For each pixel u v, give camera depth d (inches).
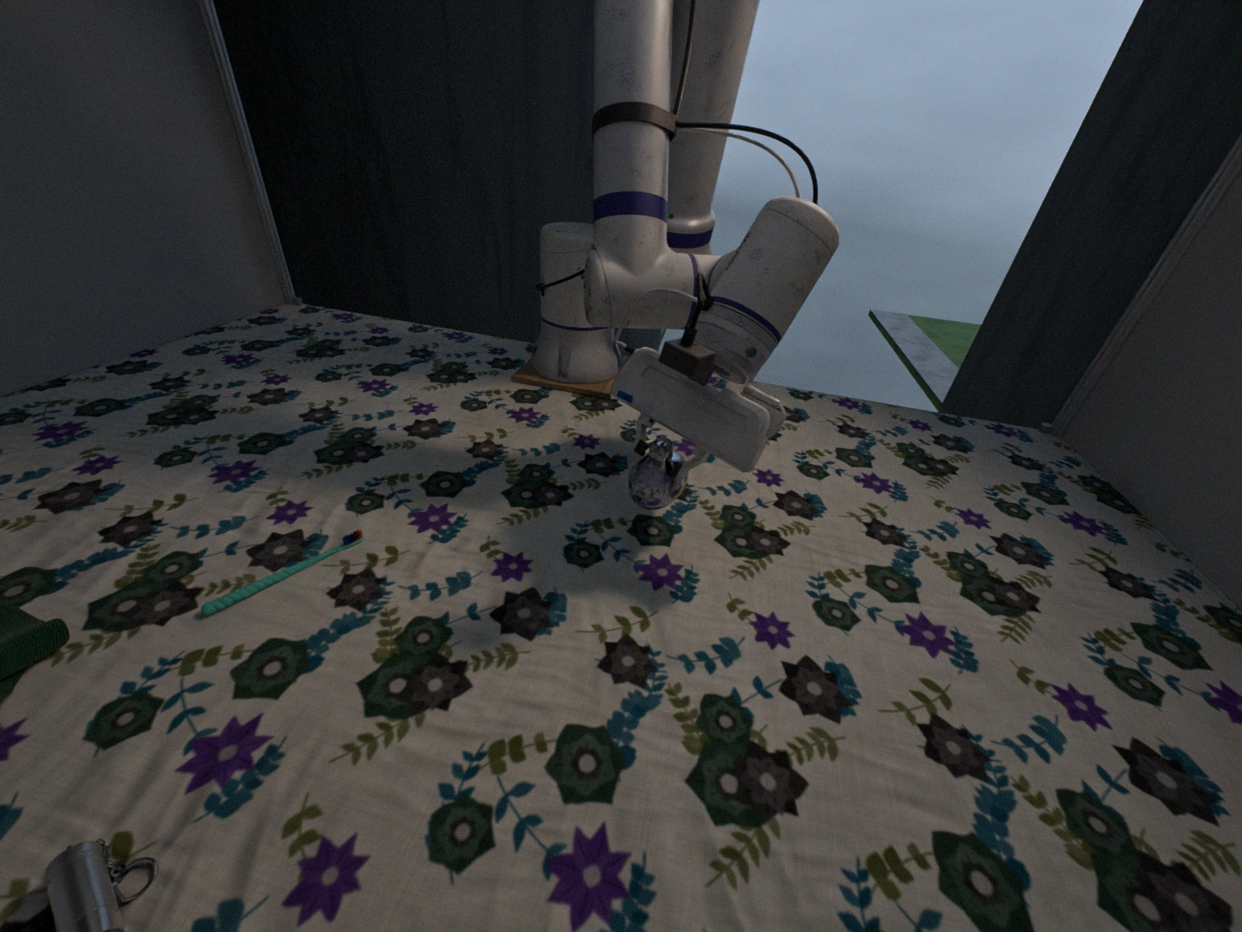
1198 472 29.40
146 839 14.22
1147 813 17.06
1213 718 20.35
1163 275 34.19
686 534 27.12
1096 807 17.09
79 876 12.71
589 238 35.37
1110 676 21.65
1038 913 14.50
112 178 36.31
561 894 13.96
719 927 13.65
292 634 20.05
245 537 24.25
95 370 36.98
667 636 21.46
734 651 21.11
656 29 22.86
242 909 13.17
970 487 33.50
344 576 22.74
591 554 25.23
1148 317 35.07
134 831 14.35
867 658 21.38
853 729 18.68
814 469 33.77
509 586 23.05
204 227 43.14
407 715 17.74
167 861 13.86
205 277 44.04
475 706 18.21
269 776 15.79
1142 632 23.93
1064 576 26.82
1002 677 21.15
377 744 16.85
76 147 34.08
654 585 23.84
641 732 17.92
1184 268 33.05
